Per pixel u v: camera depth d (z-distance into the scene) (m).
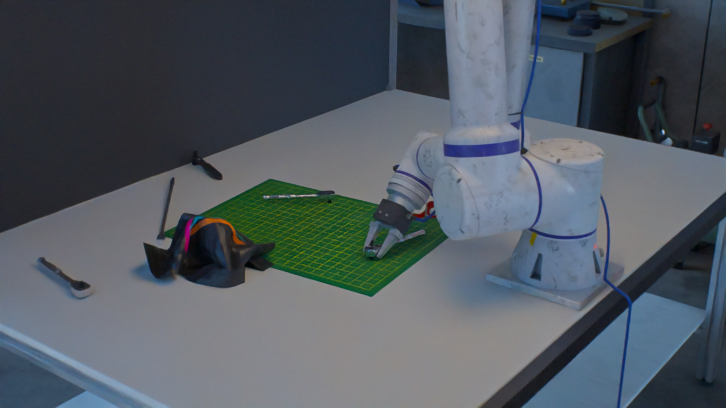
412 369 1.855
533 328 2.002
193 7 2.750
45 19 2.377
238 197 2.631
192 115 2.844
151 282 2.177
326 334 1.973
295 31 3.122
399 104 3.442
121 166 2.674
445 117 3.307
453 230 2.036
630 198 2.654
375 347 1.928
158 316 2.036
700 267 3.952
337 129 3.180
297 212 2.540
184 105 2.809
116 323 2.008
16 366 3.235
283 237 2.396
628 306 2.184
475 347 1.931
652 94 4.348
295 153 2.964
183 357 1.889
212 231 2.191
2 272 2.218
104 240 2.379
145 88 2.678
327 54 3.280
